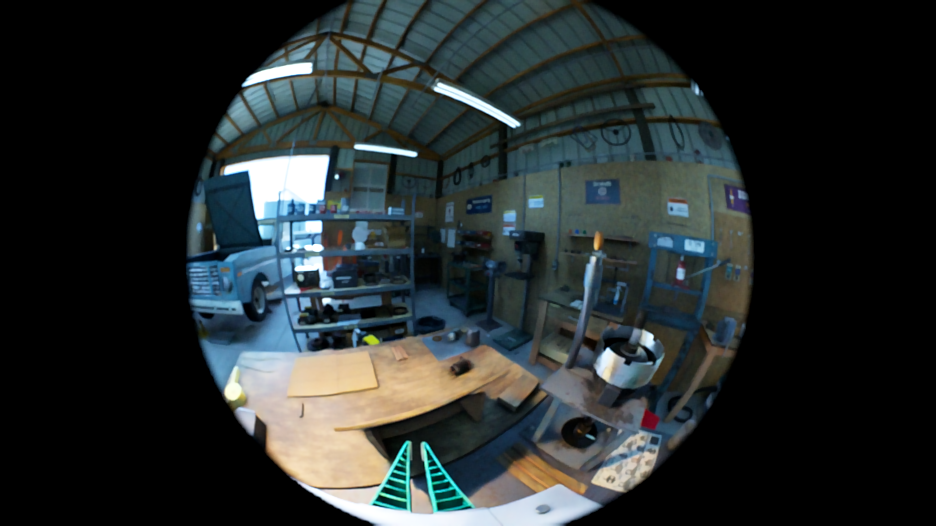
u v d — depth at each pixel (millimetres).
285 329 1640
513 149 2704
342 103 2684
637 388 211
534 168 2477
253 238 1654
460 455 306
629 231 1387
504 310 2962
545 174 2193
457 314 3203
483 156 3415
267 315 1731
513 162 2798
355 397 461
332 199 3263
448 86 1267
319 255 1324
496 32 1022
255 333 1176
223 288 664
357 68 1615
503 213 2901
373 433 251
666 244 854
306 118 2286
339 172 3236
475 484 200
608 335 363
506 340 2300
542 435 335
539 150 2349
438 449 323
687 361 628
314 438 201
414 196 1828
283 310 2105
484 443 357
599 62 912
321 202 1468
